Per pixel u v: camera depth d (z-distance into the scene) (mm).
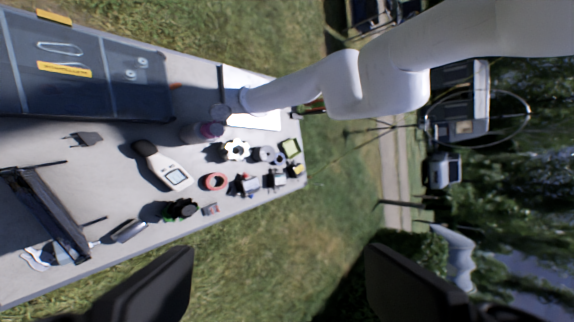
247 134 572
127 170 360
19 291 268
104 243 334
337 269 2558
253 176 549
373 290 75
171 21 1093
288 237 1830
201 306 1178
